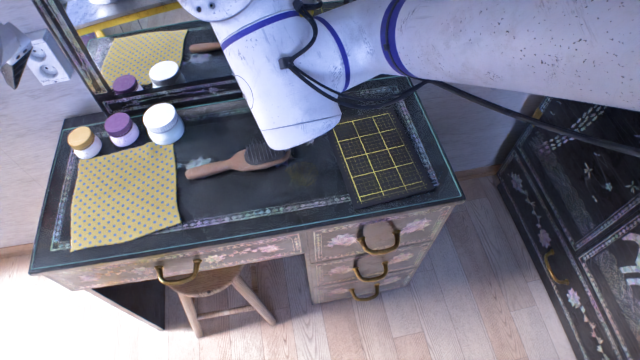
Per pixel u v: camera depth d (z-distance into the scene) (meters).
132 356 1.248
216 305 1.349
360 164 0.817
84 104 0.919
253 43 0.393
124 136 0.841
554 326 1.275
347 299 1.356
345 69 0.434
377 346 1.263
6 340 1.265
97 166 0.830
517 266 1.406
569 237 1.130
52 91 0.863
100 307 1.343
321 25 0.426
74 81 0.855
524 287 1.359
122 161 0.836
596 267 1.027
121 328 1.302
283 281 1.397
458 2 0.307
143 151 0.847
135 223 0.748
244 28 0.389
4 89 0.822
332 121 0.433
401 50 0.380
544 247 1.267
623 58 0.199
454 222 1.516
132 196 0.784
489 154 1.513
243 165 0.802
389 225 0.827
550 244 1.231
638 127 0.821
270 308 1.342
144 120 0.823
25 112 0.894
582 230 1.069
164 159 0.837
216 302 1.355
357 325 1.304
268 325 1.309
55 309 1.336
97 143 0.843
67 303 1.350
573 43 0.223
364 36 0.424
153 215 0.758
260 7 0.381
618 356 0.964
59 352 1.249
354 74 0.446
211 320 1.320
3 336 1.272
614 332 0.975
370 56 0.432
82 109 0.931
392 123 0.880
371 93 0.945
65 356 1.242
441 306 1.332
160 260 0.762
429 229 0.894
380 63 0.432
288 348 1.265
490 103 0.366
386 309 1.332
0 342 1.259
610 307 0.985
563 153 1.104
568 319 1.177
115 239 0.729
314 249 0.861
